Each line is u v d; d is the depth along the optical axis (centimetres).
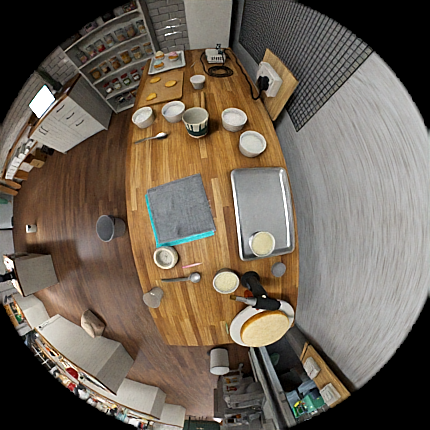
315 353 22.4
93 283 130.0
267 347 127.3
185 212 41.8
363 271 19.4
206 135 43.2
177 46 74.2
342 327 20.4
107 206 134.0
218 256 41.7
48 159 137.3
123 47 50.1
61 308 125.3
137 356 124.6
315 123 29.7
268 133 43.3
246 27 26.4
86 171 135.7
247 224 42.0
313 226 43.2
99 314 127.7
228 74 44.7
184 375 123.4
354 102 13.0
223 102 43.8
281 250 41.0
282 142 53.1
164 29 44.8
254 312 34.1
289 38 15.6
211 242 41.9
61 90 46.0
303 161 42.3
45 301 123.8
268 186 42.5
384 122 8.1
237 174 42.3
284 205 42.2
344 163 24.2
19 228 130.3
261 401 38.9
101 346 100.9
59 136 93.4
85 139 137.9
